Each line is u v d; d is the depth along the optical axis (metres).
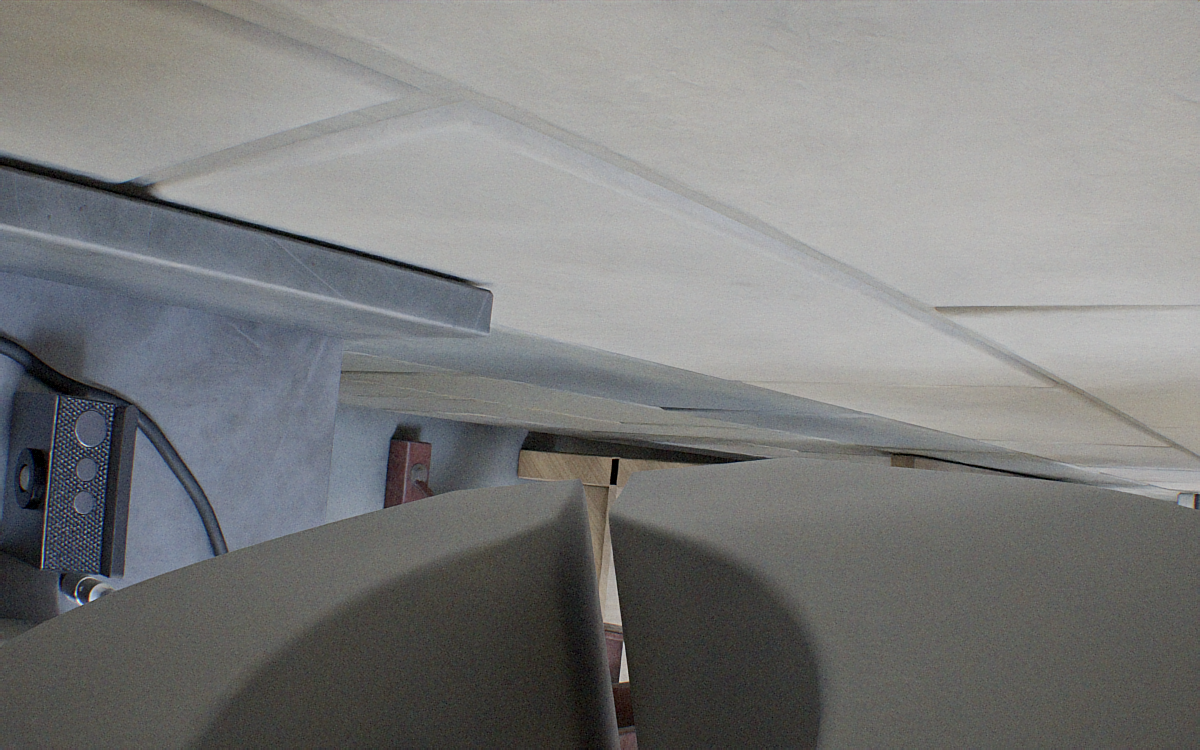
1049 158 0.199
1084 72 0.155
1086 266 0.282
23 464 0.321
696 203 0.279
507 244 0.335
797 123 0.201
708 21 0.159
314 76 0.197
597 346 0.576
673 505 0.068
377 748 0.051
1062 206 0.229
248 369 0.426
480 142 0.230
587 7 0.158
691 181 0.250
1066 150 0.192
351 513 1.580
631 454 2.098
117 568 0.326
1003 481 0.062
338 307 0.361
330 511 1.549
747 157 0.227
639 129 0.216
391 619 0.053
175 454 0.393
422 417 1.687
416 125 0.225
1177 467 1.229
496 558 0.063
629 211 0.280
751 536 0.054
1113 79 0.155
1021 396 0.617
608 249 0.329
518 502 0.079
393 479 1.619
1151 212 0.222
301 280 0.340
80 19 0.168
